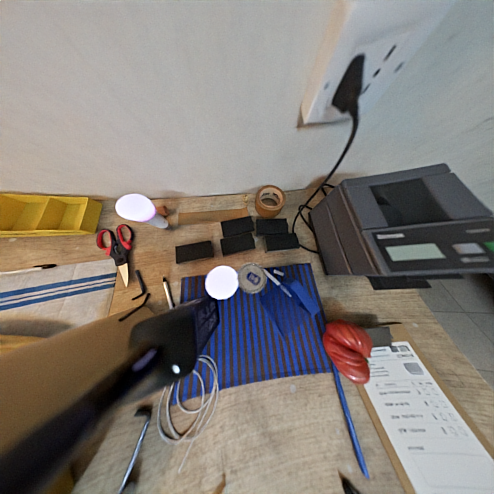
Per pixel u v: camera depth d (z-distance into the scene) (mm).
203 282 349
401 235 240
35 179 373
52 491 248
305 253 387
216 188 426
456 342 1094
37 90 234
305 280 359
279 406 286
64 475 260
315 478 268
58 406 171
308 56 210
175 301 335
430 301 1168
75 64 210
